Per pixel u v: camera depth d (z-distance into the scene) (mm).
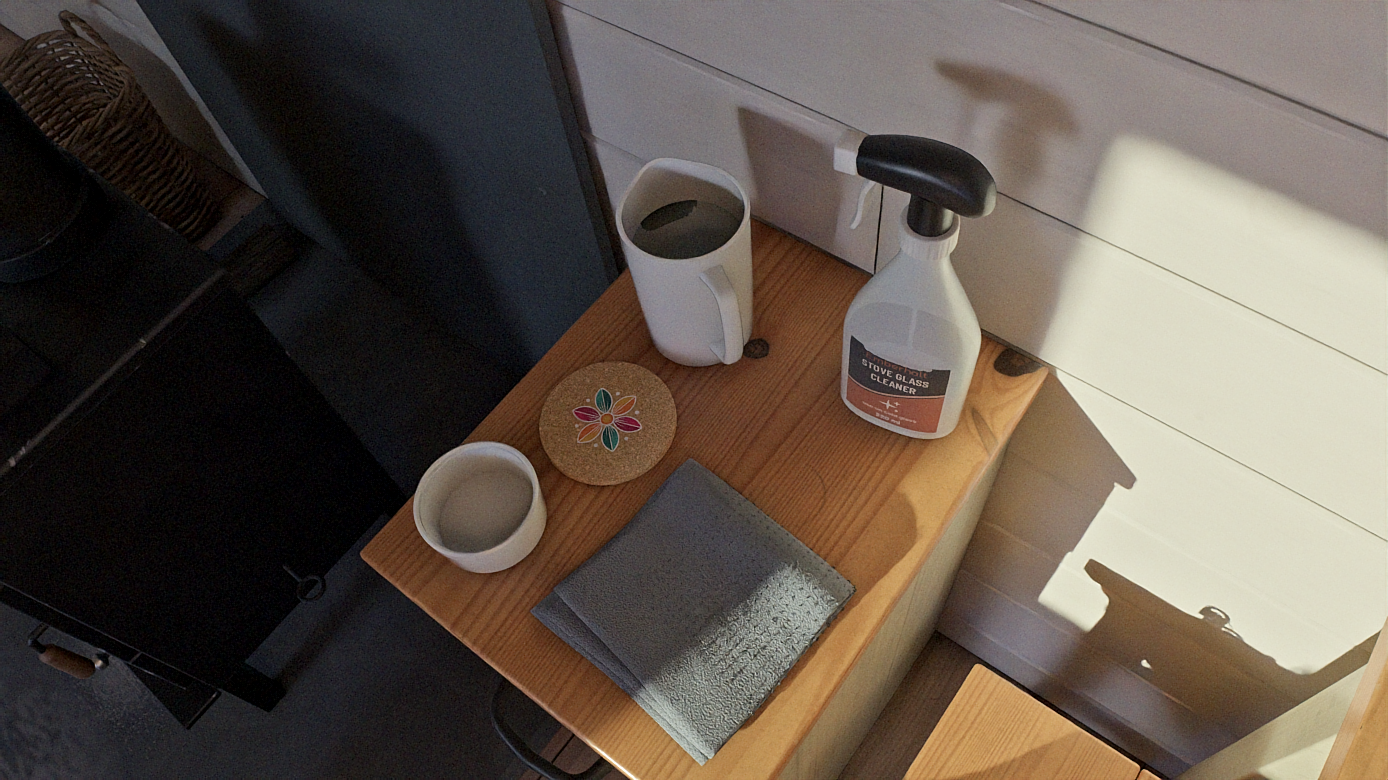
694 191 672
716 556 631
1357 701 484
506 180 976
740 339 634
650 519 651
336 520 1211
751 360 719
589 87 801
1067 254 596
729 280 639
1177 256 540
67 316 863
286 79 1162
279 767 1245
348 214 1429
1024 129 543
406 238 1335
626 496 672
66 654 1009
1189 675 904
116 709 1307
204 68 1342
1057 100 513
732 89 685
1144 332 603
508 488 677
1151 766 1138
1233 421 610
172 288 866
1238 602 759
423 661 1301
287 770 1242
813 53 606
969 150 584
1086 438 727
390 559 666
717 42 657
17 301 881
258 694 1249
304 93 1159
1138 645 925
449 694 1274
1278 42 410
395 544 672
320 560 1224
